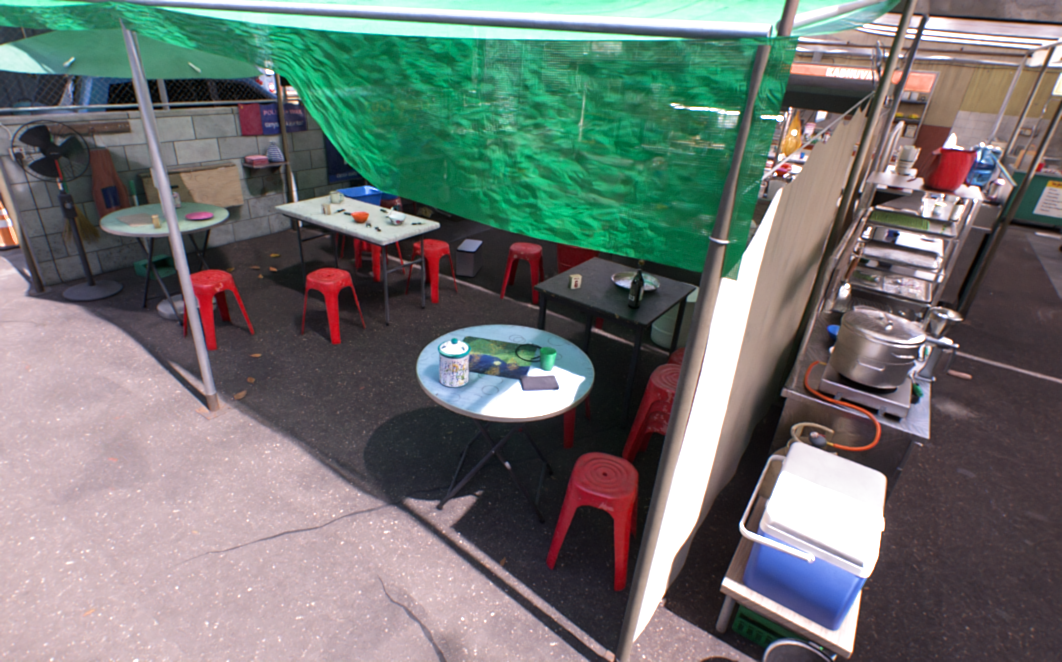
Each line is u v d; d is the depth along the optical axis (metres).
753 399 2.762
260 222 5.955
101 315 4.195
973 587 2.503
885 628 2.288
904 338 2.386
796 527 1.859
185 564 2.328
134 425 3.095
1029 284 6.357
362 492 2.764
